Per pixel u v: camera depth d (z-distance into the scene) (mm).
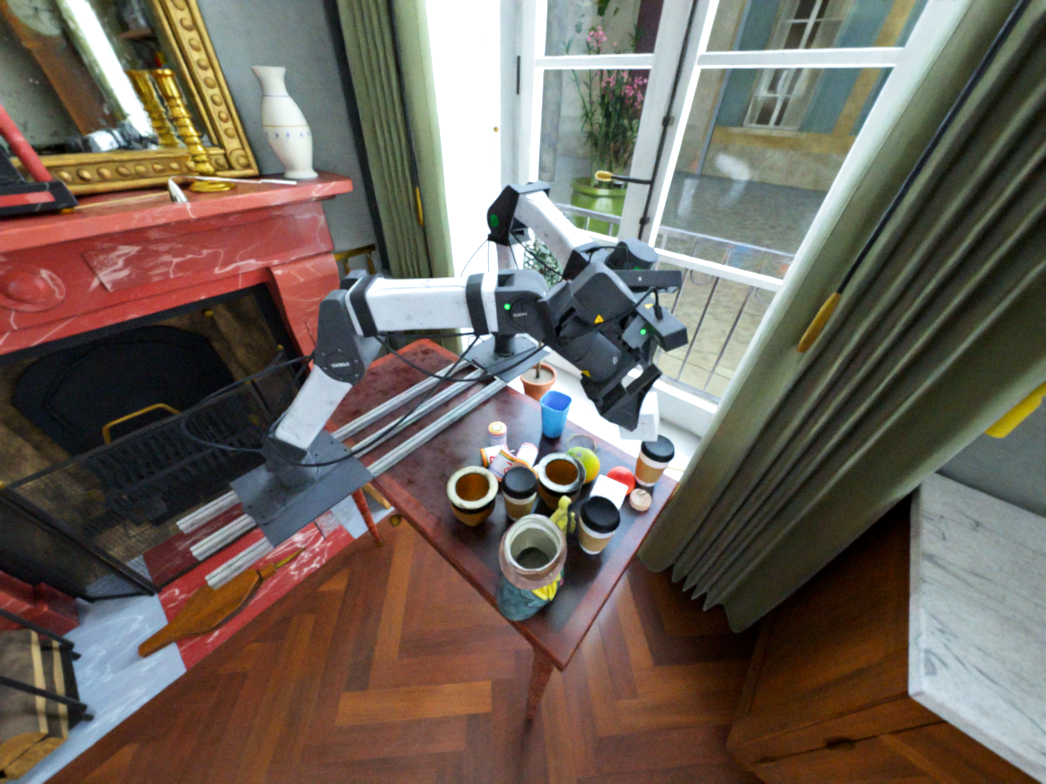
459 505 605
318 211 1201
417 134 1077
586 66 1092
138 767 946
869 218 552
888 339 606
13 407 1289
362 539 1436
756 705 912
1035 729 442
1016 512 678
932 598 556
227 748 977
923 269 581
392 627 1205
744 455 935
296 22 1057
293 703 1051
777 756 794
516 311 421
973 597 559
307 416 566
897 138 507
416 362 1072
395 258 1494
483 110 1193
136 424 1555
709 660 1157
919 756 551
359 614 1232
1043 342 497
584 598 583
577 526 679
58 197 744
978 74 426
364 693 1073
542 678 709
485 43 1098
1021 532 647
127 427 1537
